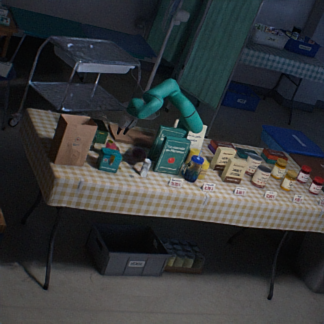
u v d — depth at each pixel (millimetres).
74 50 5313
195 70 6947
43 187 3731
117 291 4252
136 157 4032
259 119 8057
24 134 4139
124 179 3888
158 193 3944
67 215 4776
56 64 7146
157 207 3984
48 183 3679
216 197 4138
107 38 7125
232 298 4671
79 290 4113
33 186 4927
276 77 8867
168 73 8193
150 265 4484
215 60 6804
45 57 7199
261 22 8404
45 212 4699
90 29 7167
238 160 4359
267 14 8387
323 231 4646
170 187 4018
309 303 4983
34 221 4554
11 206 4597
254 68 8667
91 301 4067
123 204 3877
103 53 5506
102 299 4125
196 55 6926
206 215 4161
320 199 4609
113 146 4004
